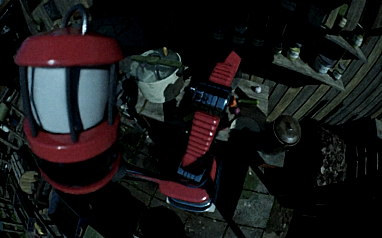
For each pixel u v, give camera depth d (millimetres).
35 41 73
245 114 1037
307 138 1292
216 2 611
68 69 96
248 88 1158
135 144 1812
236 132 972
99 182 166
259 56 790
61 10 1159
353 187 309
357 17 317
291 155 1528
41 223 620
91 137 141
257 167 1521
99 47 118
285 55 790
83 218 828
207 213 1307
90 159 145
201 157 517
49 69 96
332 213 374
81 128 143
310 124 1341
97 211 1006
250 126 958
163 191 774
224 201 1363
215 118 430
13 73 2856
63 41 88
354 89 688
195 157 533
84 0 996
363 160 661
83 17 112
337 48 584
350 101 794
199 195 744
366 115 733
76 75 117
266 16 718
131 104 1172
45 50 78
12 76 2837
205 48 1147
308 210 612
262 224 1137
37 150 101
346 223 214
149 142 1816
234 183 1460
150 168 1636
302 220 607
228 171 1543
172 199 878
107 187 1511
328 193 507
